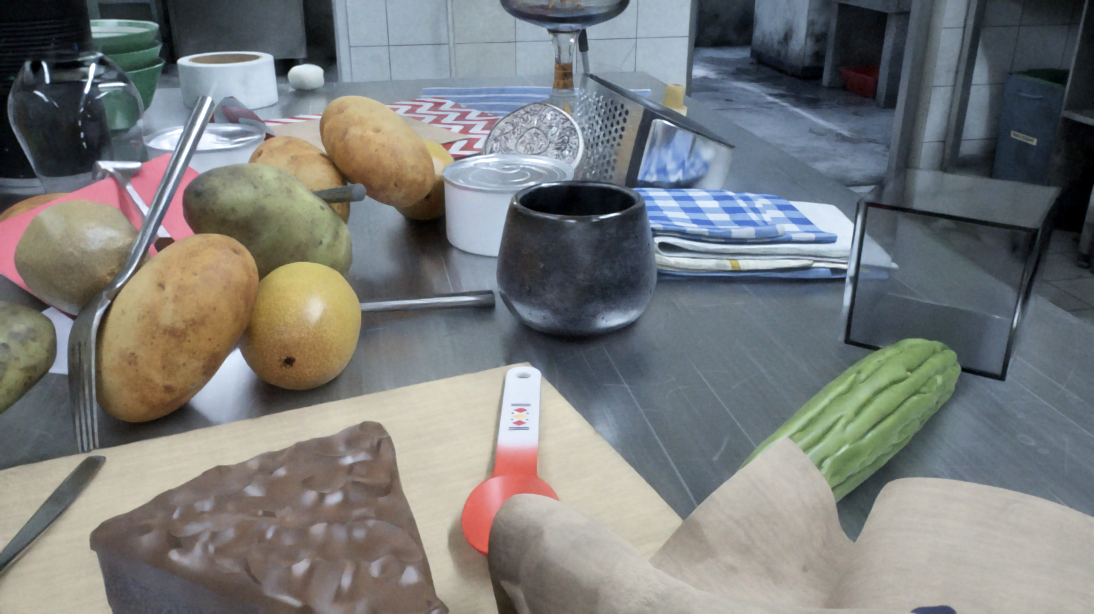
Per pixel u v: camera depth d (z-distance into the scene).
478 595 0.307
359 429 0.273
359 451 0.262
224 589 0.216
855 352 0.478
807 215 0.652
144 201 0.541
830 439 0.337
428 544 0.331
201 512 0.236
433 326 0.507
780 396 0.436
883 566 0.269
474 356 0.474
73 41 0.737
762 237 0.580
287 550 0.223
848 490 0.343
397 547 0.224
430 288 0.556
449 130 0.908
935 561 0.265
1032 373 0.457
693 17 3.253
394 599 0.207
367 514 0.235
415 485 0.364
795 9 5.681
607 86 0.828
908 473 0.378
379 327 0.506
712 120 0.966
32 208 0.530
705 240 0.578
